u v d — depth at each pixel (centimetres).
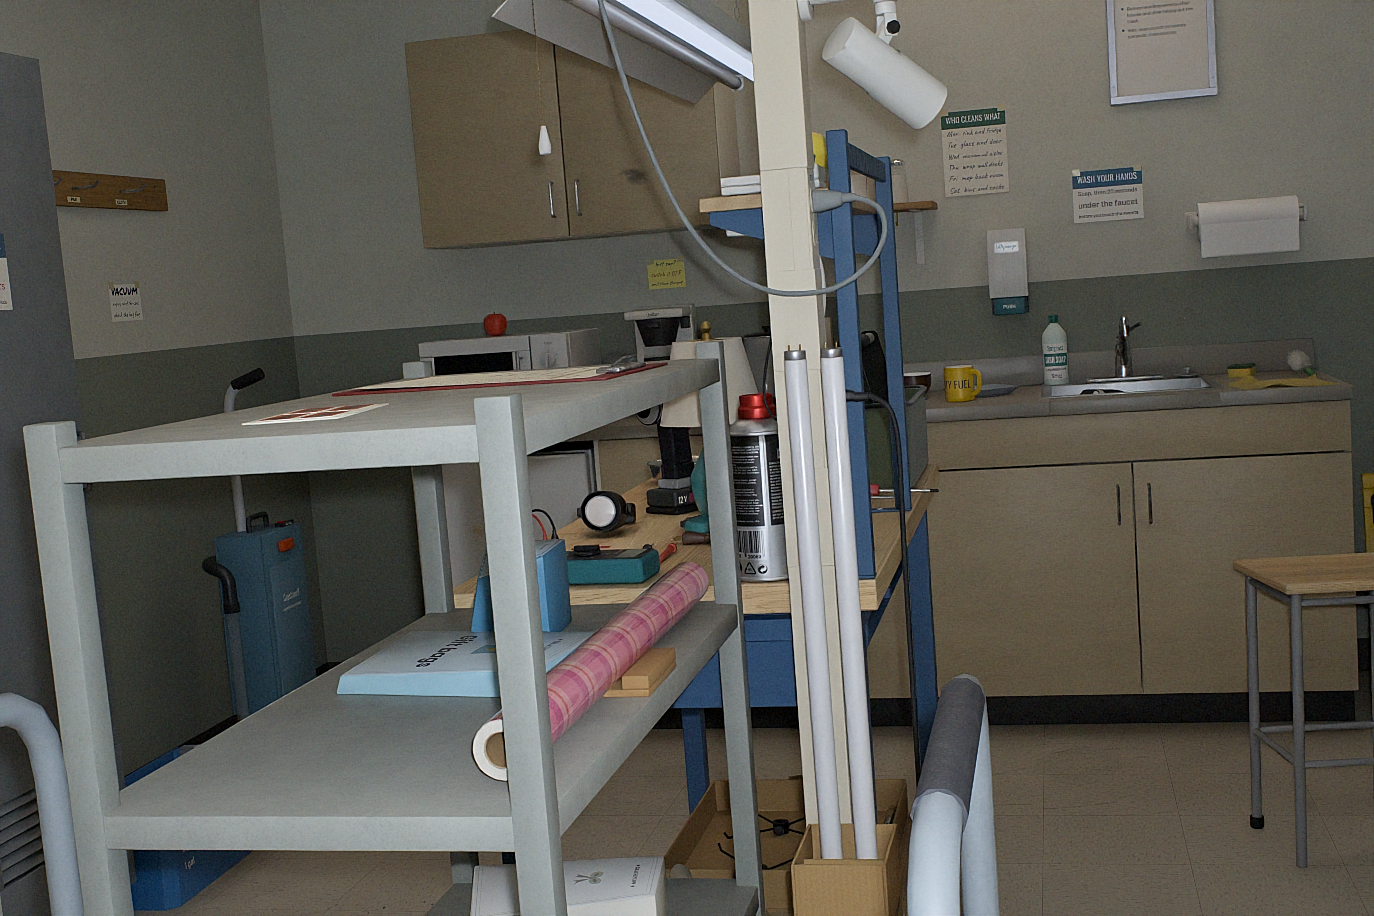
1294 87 459.0
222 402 488.3
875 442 283.1
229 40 503.6
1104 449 424.7
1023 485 430.6
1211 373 471.8
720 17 262.9
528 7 211.5
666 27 235.2
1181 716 437.0
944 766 83.2
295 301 534.6
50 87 411.3
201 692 468.3
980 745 106.8
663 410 253.7
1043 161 476.6
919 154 484.2
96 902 134.4
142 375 446.2
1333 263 462.7
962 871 109.1
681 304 489.2
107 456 129.1
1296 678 323.7
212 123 490.7
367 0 515.9
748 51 287.9
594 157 472.4
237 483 447.2
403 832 127.6
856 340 201.8
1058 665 434.6
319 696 169.2
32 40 405.0
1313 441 413.0
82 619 132.0
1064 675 434.6
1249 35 459.9
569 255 512.0
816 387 192.4
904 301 490.8
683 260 503.7
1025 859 346.6
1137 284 475.2
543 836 124.7
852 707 187.1
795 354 181.9
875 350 318.1
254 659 441.2
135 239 446.2
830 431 182.5
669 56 280.1
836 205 191.1
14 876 310.0
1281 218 451.8
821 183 207.1
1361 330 463.3
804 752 198.5
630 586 212.7
